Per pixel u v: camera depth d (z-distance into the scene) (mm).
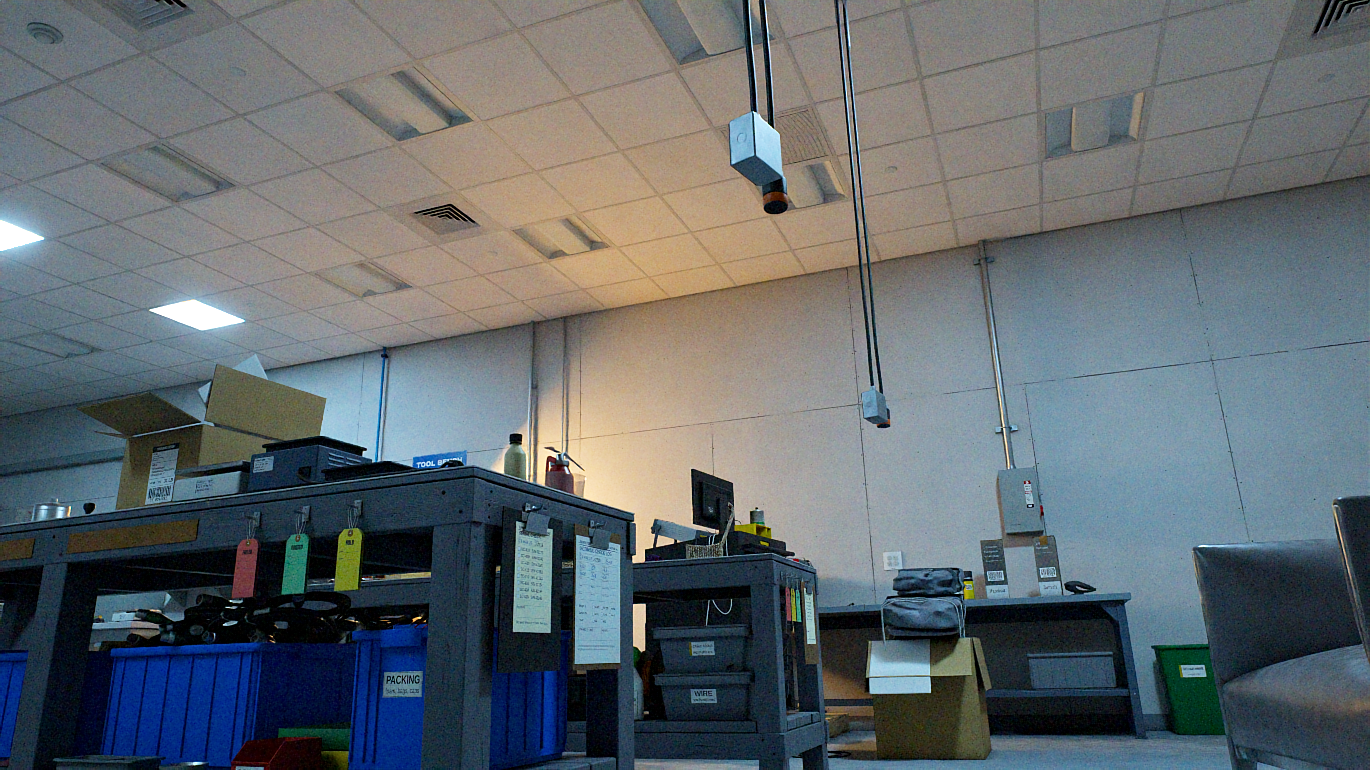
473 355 8515
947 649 4549
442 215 6668
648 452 7571
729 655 3327
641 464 7565
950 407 6747
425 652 1838
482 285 7516
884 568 6607
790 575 3400
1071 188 6199
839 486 6897
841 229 6705
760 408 7305
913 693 4411
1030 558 6267
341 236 6602
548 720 2072
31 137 5287
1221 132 5570
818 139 5530
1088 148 5716
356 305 7856
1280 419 5933
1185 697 5413
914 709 4582
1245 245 6294
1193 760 4147
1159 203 6439
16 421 10771
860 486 6838
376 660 1882
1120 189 6225
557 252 7055
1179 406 6177
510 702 1948
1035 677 5611
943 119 5360
